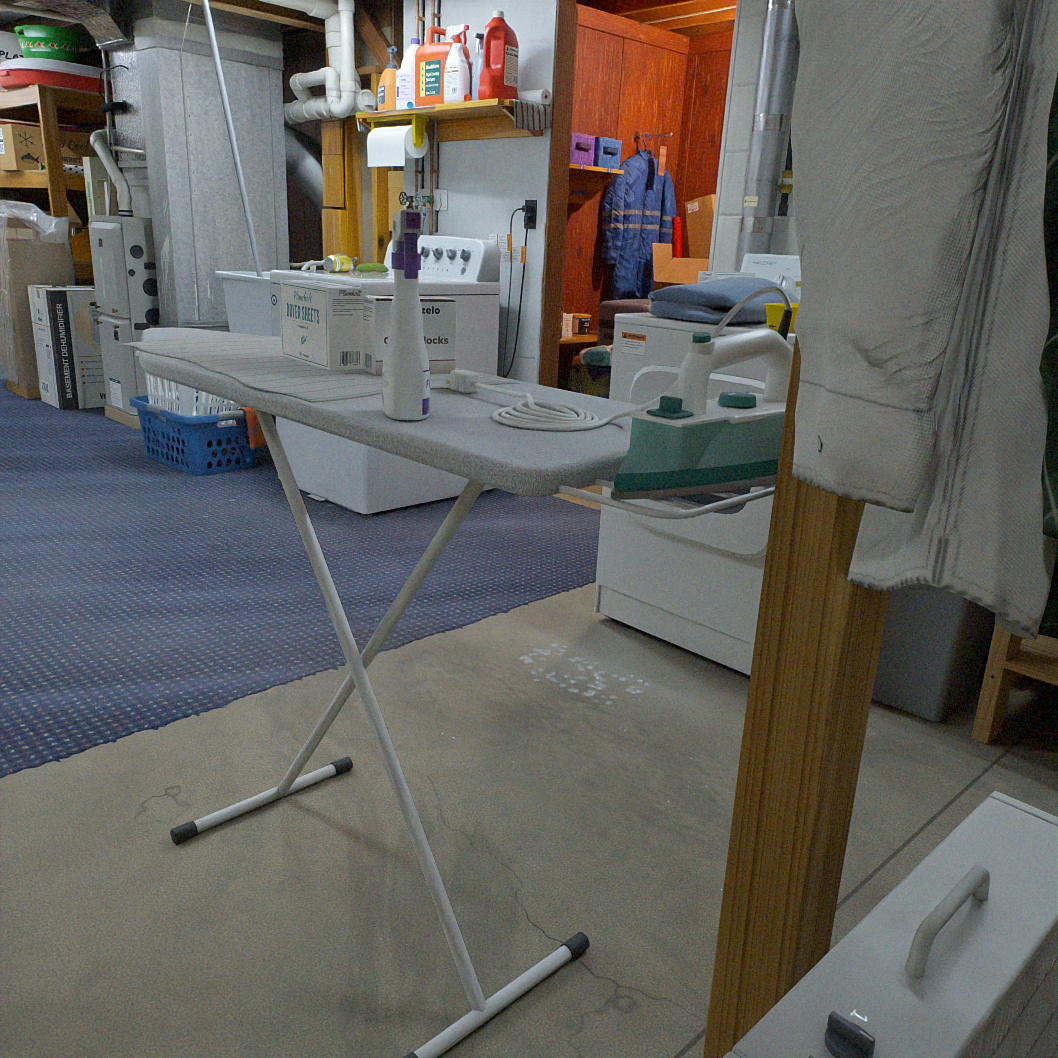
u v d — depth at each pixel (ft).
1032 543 1.797
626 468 2.693
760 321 8.068
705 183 17.549
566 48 11.768
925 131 1.572
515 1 12.002
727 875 3.223
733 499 2.777
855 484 1.785
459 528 11.727
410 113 12.812
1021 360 1.686
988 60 1.508
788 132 9.631
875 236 1.657
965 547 1.812
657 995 4.641
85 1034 4.293
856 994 2.402
